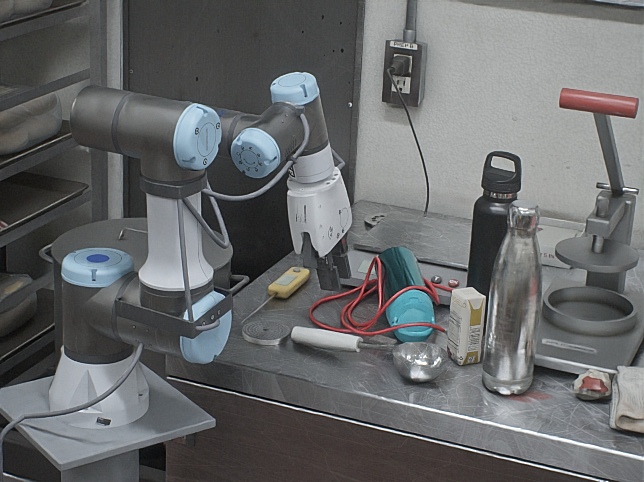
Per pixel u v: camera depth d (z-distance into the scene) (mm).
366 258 2221
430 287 2144
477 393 1875
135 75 2728
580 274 2308
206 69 2662
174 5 2646
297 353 1967
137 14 2684
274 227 2711
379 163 2587
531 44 2404
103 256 1744
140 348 1689
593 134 2411
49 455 1687
